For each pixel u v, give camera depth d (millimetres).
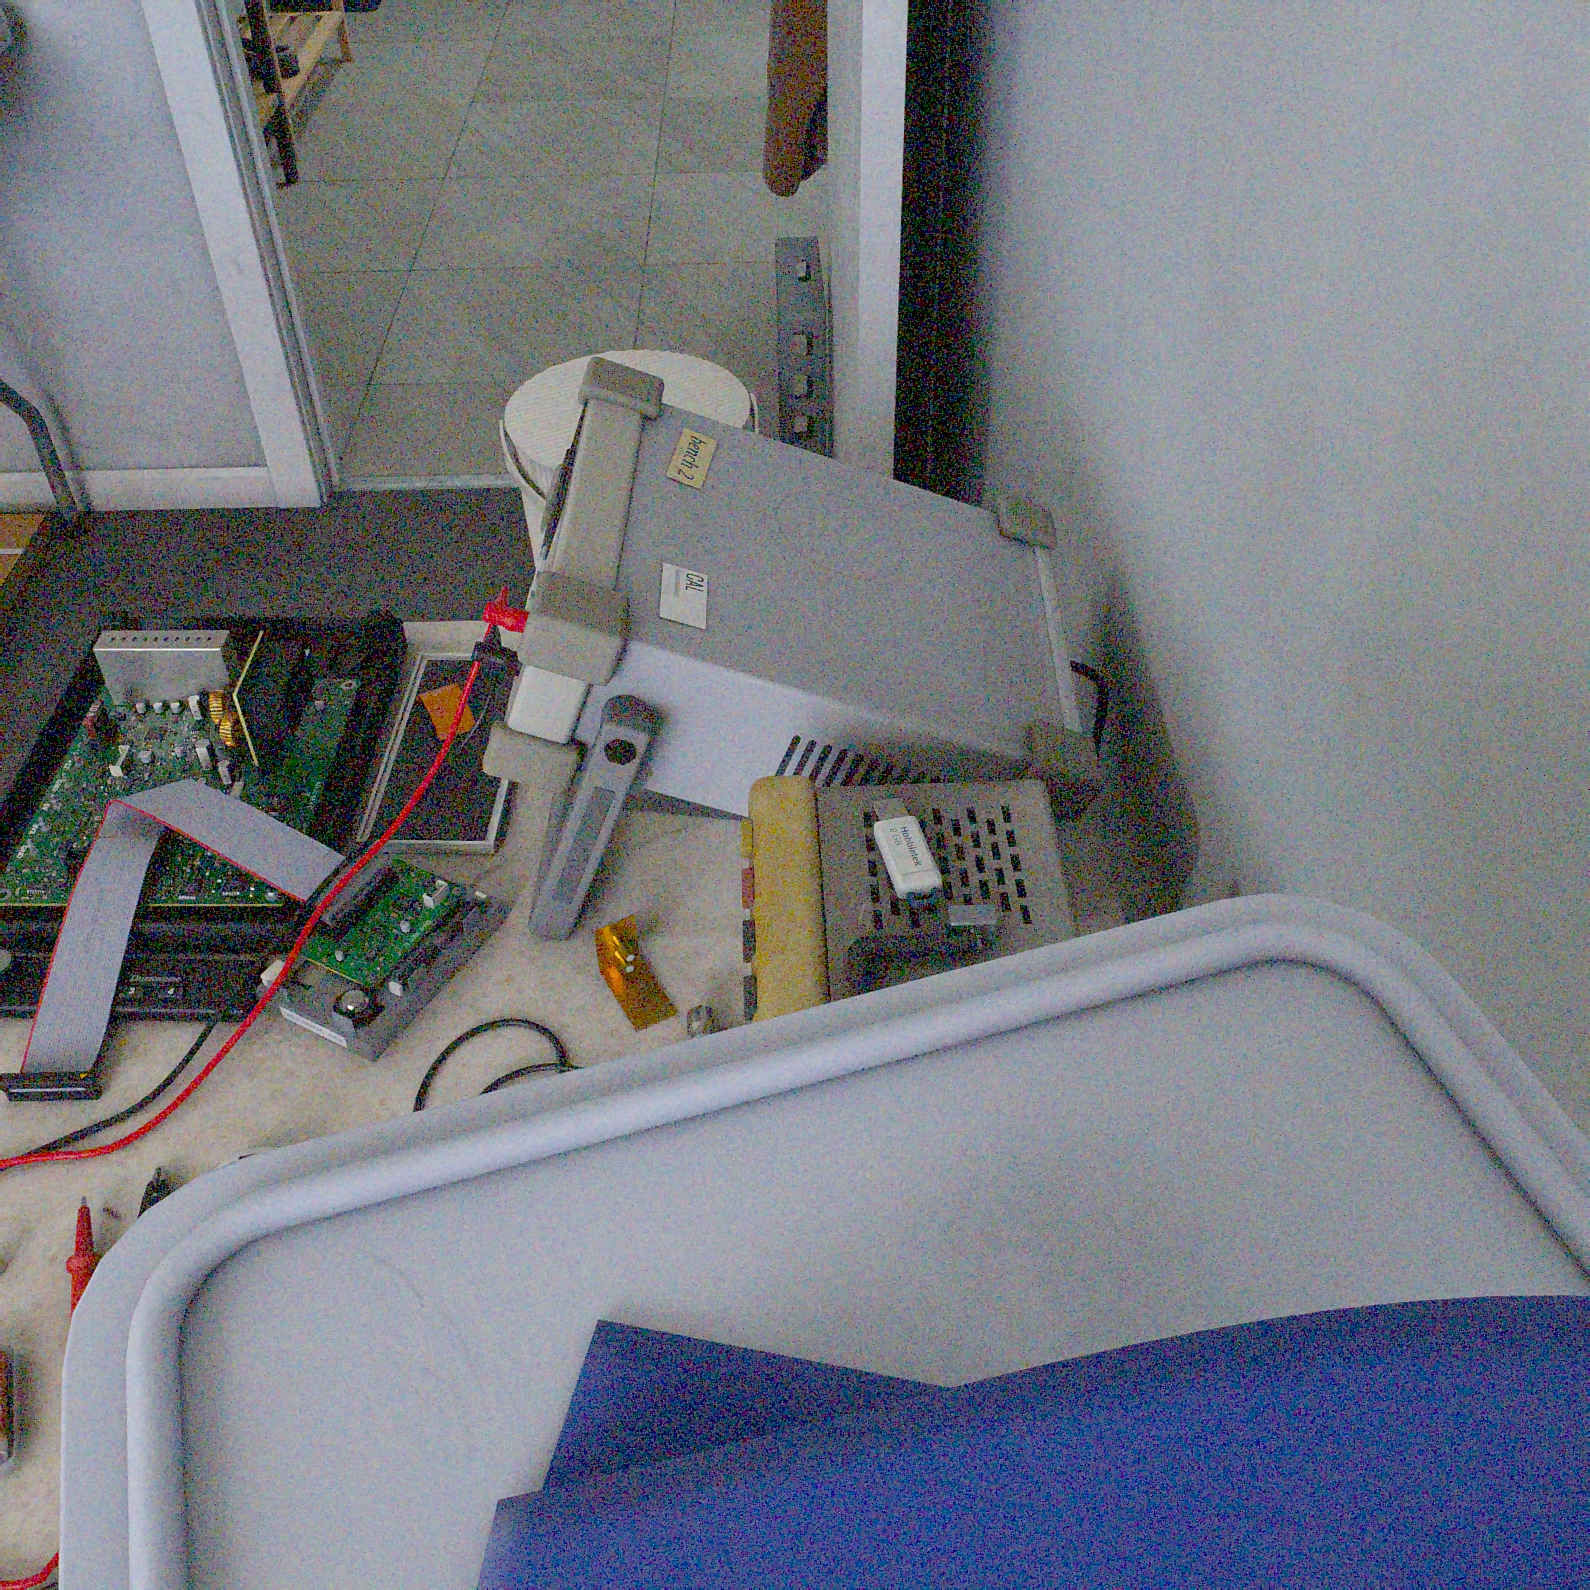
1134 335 888
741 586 764
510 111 3694
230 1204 201
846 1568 145
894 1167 208
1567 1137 210
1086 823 856
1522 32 421
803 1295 195
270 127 3644
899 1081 218
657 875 833
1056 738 753
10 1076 725
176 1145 713
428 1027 760
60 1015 751
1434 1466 127
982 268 1538
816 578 792
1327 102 570
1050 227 1152
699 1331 192
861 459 1497
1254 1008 227
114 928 778
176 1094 734
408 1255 200
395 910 792
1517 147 425
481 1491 178
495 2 4302
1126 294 906
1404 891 516
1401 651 514
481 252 3129
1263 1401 136
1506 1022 444
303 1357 190
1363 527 545
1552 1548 121
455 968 783
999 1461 144
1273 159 634
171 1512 173
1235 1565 127
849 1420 157
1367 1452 130
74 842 829
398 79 3868
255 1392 187
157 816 811
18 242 2181
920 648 781
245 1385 188
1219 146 710
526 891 826
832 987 585
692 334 2860
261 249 2193
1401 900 519
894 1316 193
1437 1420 130
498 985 779
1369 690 543
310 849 803
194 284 2227
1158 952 229
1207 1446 135
